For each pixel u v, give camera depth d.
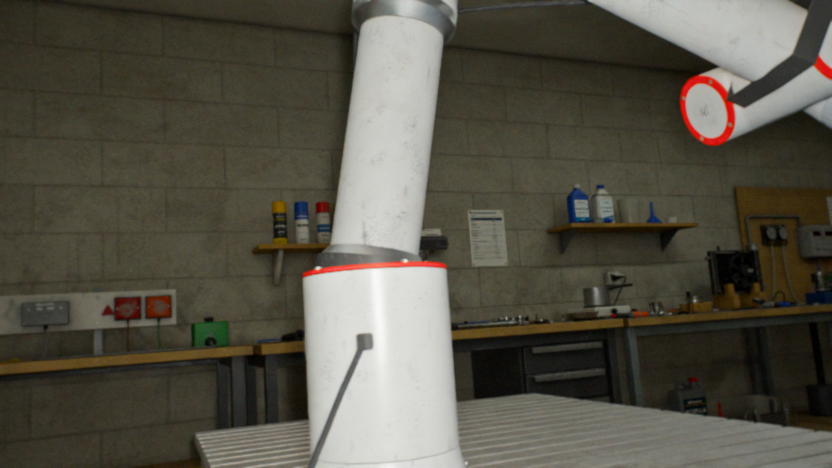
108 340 2.713
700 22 0.604
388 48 0.675
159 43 2.975
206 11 3.002
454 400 0.513
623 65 3.996
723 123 0.715
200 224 2.920
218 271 2.918
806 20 0.594
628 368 3.000
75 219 2.736
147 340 2.768
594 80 3.893
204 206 2.939
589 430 1.031
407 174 0.660
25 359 2.594
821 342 4.264
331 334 0.485
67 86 2.803
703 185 4.091
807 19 0.594
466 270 3.382
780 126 4.434
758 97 0.663
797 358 4.163
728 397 3.904
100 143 2.817
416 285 0.491
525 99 3.685
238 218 2.987
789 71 0.610
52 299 2.485
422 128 0.677
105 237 2.768
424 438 0.475
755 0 0.599
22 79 2.743
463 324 2.732
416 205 0.667
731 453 0.808
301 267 3.061
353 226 0.647
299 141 3.151
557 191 3.671
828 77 0.594
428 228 3.337
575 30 3.463
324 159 3.185
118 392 2.698
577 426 1.075
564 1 0.689
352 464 0.467
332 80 3.264
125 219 2.808
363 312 0.479
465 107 3.530
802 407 4.114
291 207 3.087
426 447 0.474
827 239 4.280
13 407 2.555
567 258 3.628
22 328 2.434
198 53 3.034
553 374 2.837
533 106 3.699
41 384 2.601
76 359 2.132
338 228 0.661
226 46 3.089
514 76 3.681
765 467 0.729
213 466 0.954
